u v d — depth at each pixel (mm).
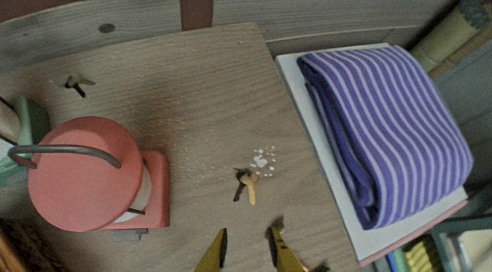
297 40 615
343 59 543
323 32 624
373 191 458
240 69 440
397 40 781
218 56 443
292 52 662
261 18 500
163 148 367
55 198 161
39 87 368
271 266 331
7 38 319
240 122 403
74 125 188
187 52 436
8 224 238
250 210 355
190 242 327
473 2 564
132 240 289
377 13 600
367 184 451
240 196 360
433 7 638
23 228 263
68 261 289
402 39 784
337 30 626
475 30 569
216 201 352
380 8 582
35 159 174
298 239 351
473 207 742
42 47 368
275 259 132
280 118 417
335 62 529
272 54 641
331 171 518
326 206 375
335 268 343
